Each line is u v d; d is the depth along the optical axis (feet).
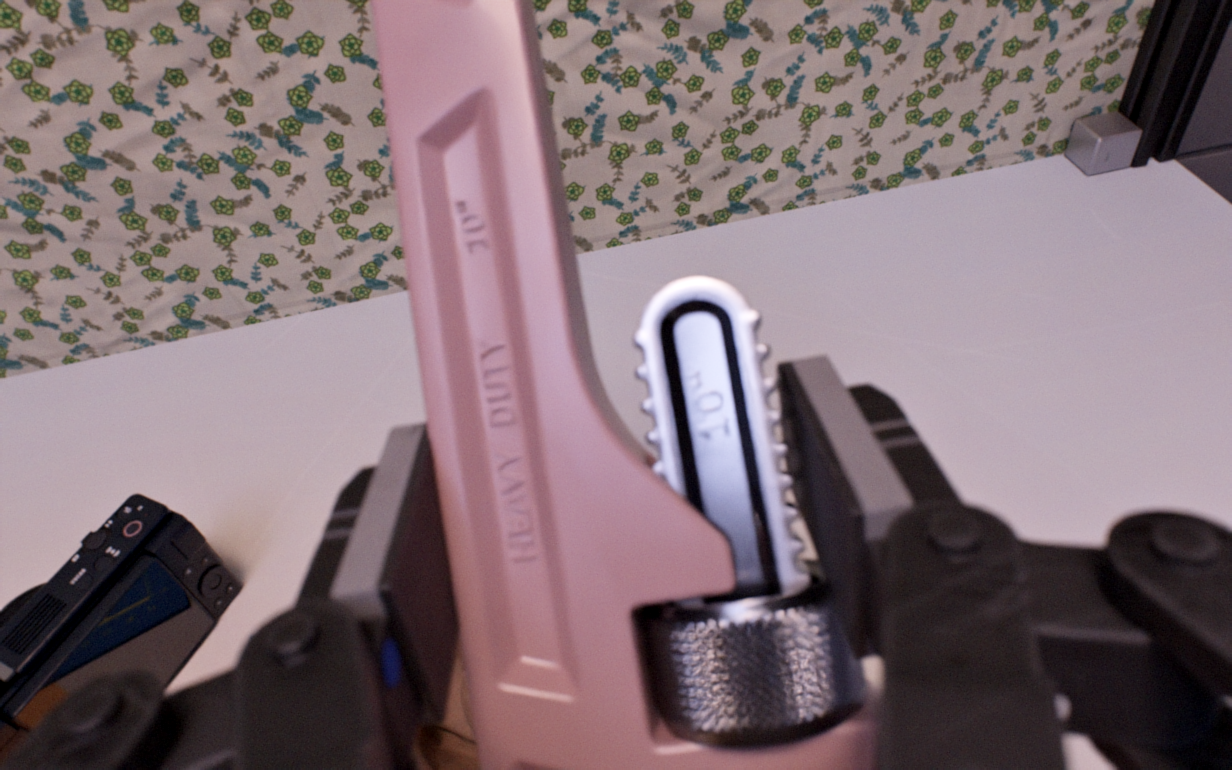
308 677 0.253
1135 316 1.401
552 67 1.408
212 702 0.272
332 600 0.283
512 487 0.376
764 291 1.552
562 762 0.358
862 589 0.298
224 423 1.473
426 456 0.362
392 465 0.359
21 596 1.040
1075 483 1.188
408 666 0.308
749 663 0.333
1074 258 1.518
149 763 0.247
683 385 0.374
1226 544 0.236
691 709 0.345
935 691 0.192
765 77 1.496
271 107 1.363
